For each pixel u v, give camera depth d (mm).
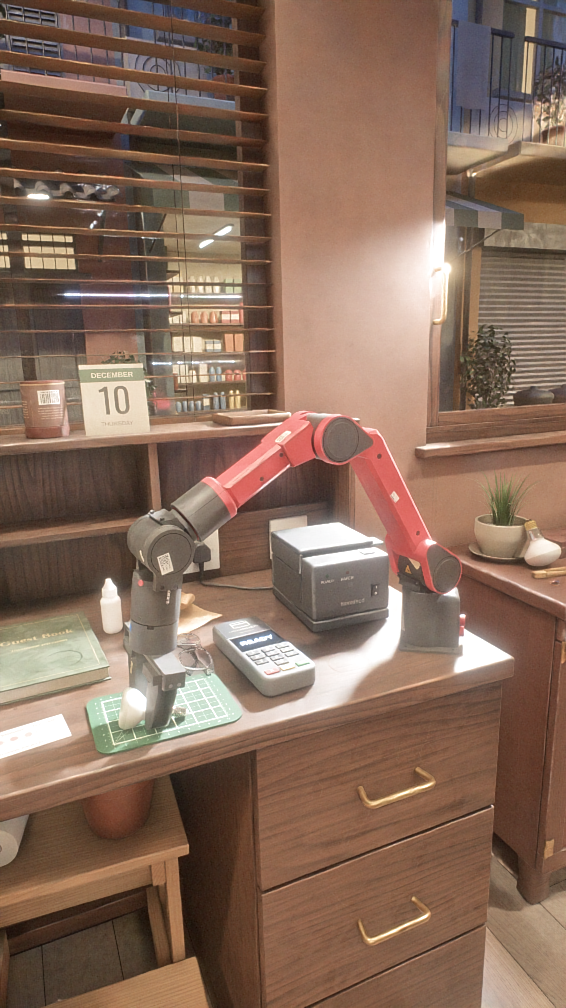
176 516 715
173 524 706
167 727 758
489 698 919
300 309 1299
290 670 832
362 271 1337
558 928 1363
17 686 827
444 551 897
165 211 1199
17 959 1328
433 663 901
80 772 683
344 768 836
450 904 981
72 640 959
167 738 737
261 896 827
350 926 903
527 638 1316
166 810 1075
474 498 1591
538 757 1328
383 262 1352
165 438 1083
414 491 1512
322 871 862
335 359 1355
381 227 1333
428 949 990
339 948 904
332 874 868
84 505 1193
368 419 1419
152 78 1138
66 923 1263
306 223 1265
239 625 976
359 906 902
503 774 1439
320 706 799
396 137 1304
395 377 1424
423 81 1302
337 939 898
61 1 1048
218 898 1060
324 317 1324
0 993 1027
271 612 1098
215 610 1114
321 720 794
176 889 1020
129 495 1224
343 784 842
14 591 1175
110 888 1165
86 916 1278
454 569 913
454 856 961
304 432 761
